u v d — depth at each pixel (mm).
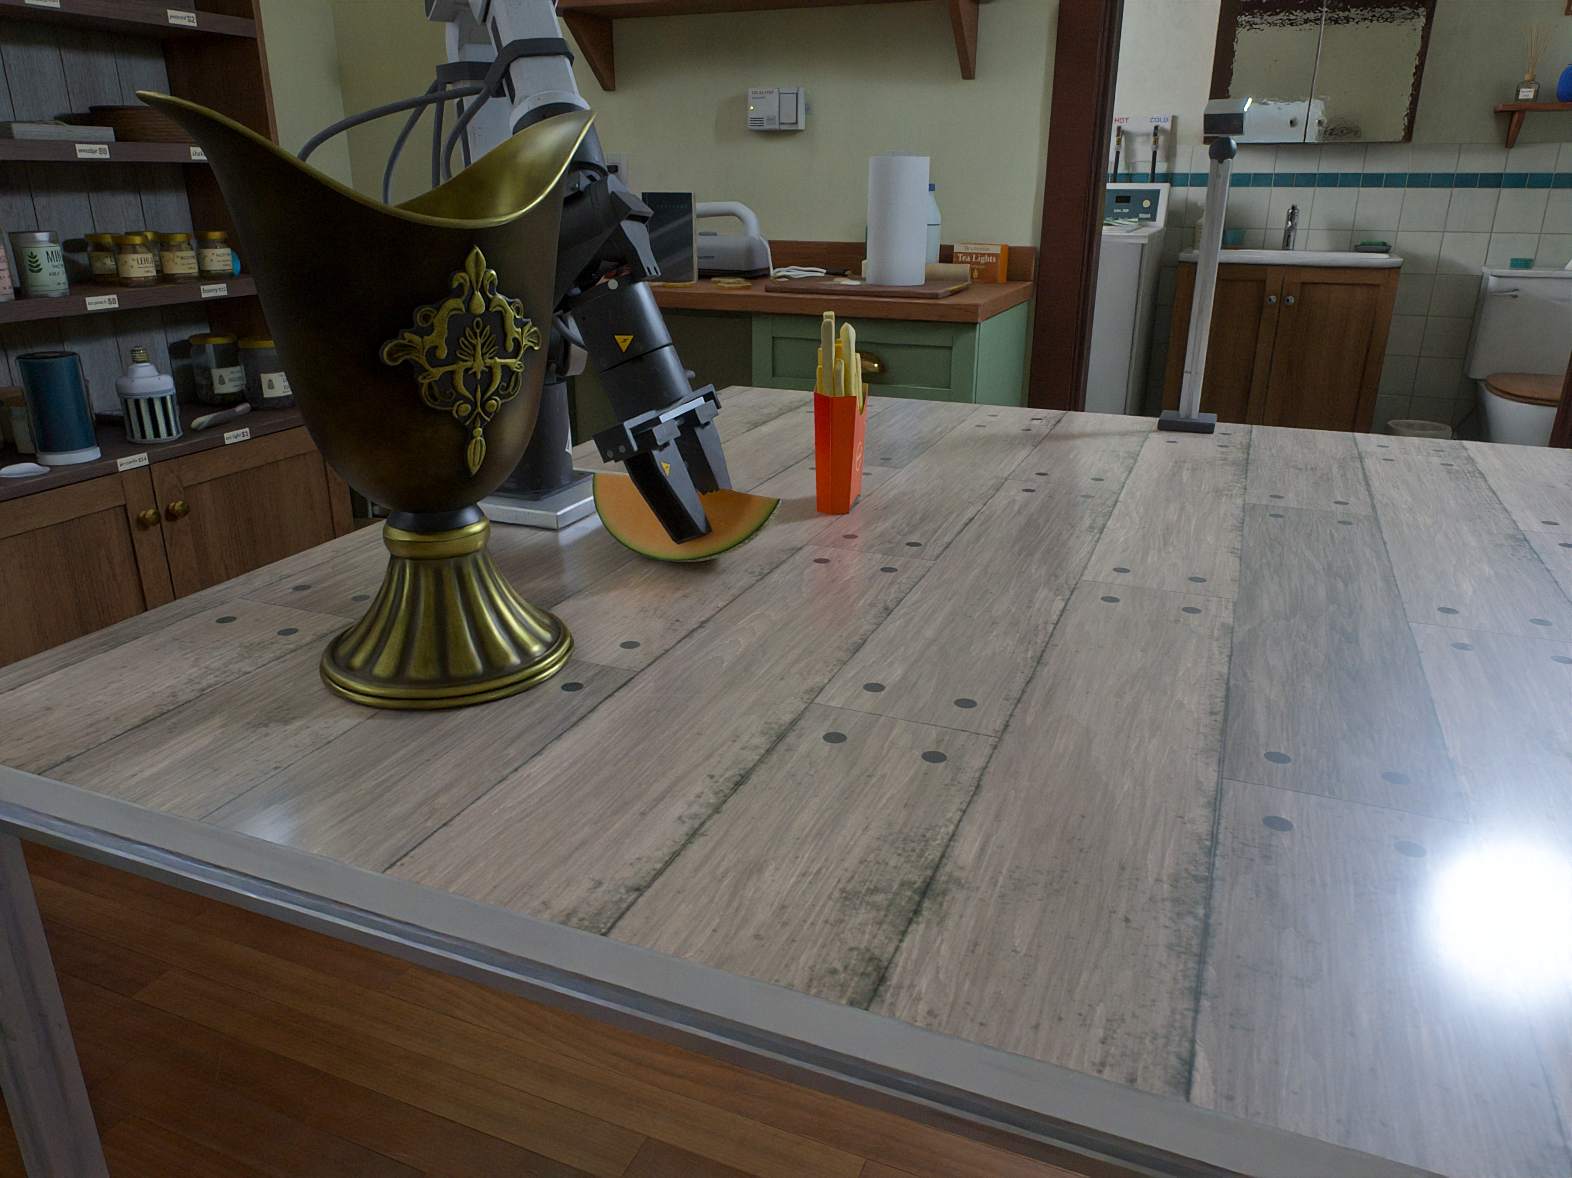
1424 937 421
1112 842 481
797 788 523
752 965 406
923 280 2120
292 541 2487
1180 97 4349
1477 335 4063
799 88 2390
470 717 592
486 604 632
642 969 419
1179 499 992
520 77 781
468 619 623
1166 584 785
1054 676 641
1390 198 4180
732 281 2270
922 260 2099
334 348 536
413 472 572
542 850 475
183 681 634
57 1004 668
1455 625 714
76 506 2005
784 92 2405
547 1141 1372
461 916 449
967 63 2229
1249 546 866
